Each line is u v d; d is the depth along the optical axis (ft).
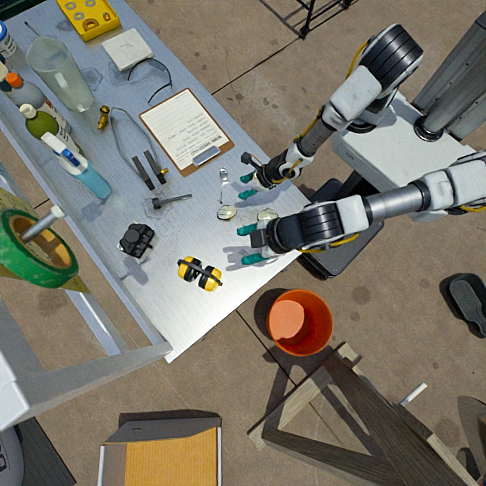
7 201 1.859
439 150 2.890
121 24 4.063
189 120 3.678
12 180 2.215
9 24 3.998
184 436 4.258
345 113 1.956
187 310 3.089
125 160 3.387
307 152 2.375
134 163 3.253
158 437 4.294
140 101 3.747
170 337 3.013
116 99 3.742
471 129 2.782
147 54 3.880
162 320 3.054
